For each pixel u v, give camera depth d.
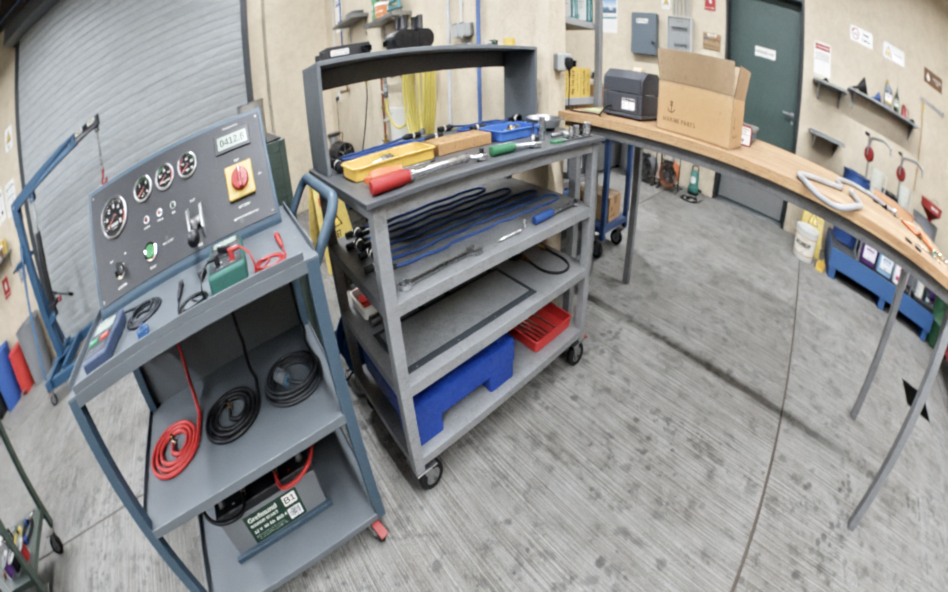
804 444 1.121
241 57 2.593
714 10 2.894
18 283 0.997
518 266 1.464
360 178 0.843
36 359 1.188
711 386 1.484
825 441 1.093
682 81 1.018
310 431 0.764
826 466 0.999
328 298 2.212
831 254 2.180
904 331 1.523
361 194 0.762
